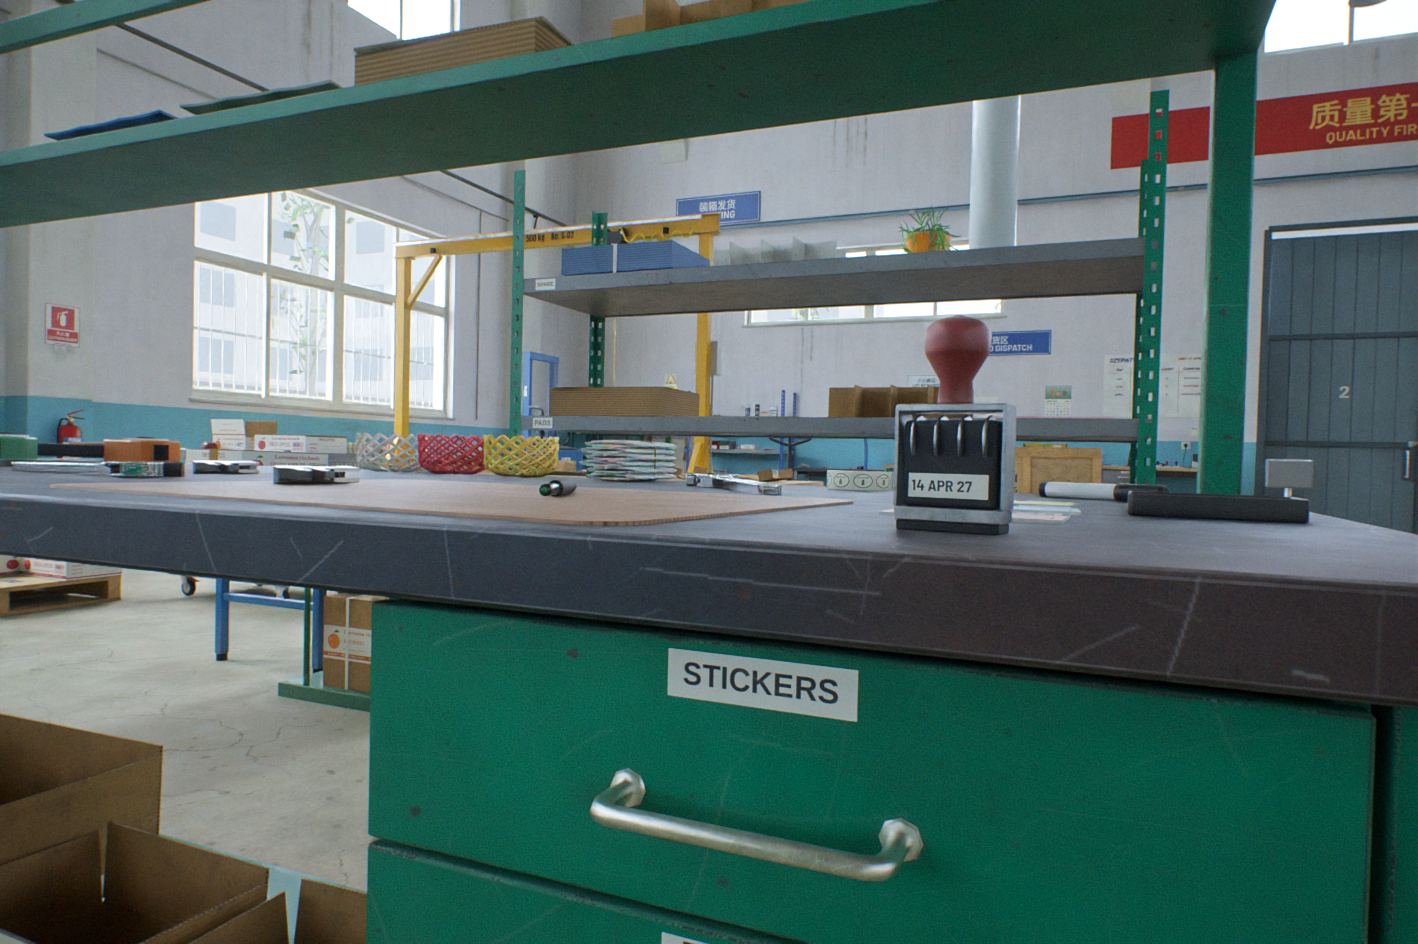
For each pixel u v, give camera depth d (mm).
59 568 4782
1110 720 343
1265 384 10071
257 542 481
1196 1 852
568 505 556
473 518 459
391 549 444
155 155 1383
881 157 11767
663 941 420
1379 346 9955
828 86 1066
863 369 11890
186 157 1389
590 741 435
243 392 8557
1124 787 341
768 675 398
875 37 940
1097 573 317
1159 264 2052
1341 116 9764
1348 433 10077
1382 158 9626
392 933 485
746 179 12521
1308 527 555
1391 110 9587
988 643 332
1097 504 820
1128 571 315
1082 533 459
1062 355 10914
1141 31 913
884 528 460
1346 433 10084
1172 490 10454
